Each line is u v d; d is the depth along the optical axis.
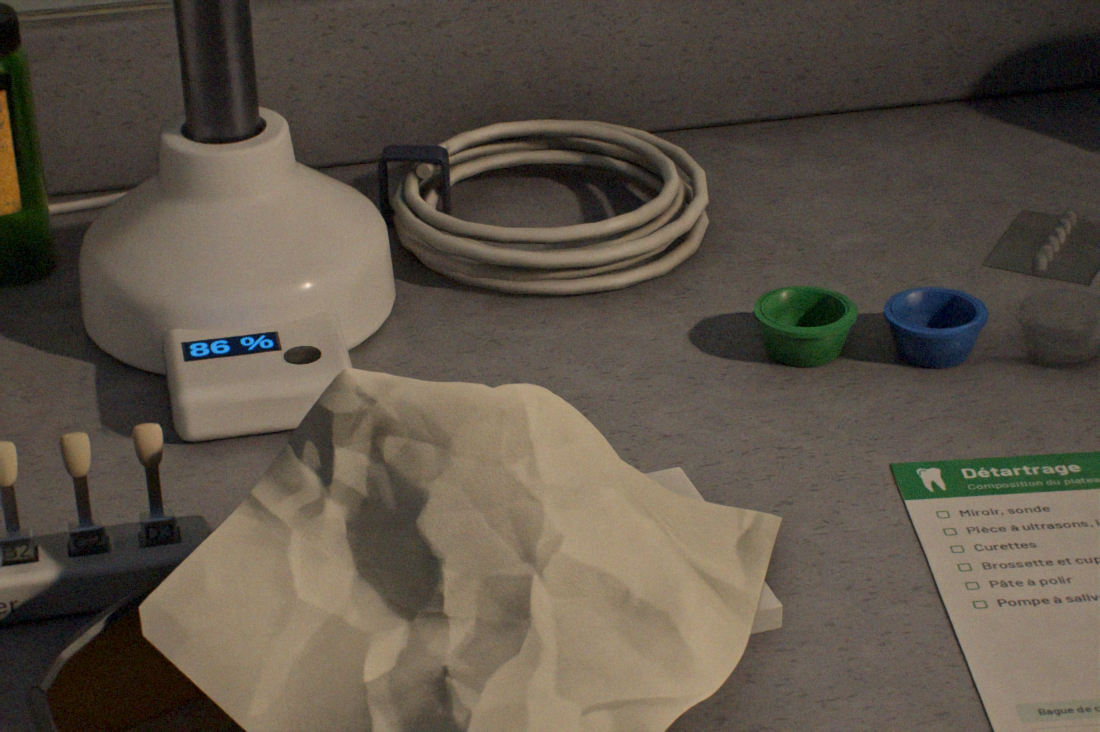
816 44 0.967
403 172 0.941
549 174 0.938
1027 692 0.634
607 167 0.920
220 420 0.751
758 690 0.638
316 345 0.772
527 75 0.944
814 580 0.683
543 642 0.606
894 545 0.699
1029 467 0.735
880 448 0.748
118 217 0.812
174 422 0.753
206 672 0.600
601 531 0.616
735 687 0.639
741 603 0.647
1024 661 0.646
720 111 0.971
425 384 0.626
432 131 0.946
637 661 0.595
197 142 0.798
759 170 0.938
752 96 0.971
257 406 0.752
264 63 0.917
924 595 0.676
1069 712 0.626
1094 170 0.933
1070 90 1.006
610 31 0.943
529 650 0.605
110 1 0.908
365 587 0.621
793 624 0.664
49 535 0.681
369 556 0.621
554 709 0.582
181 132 0.807
